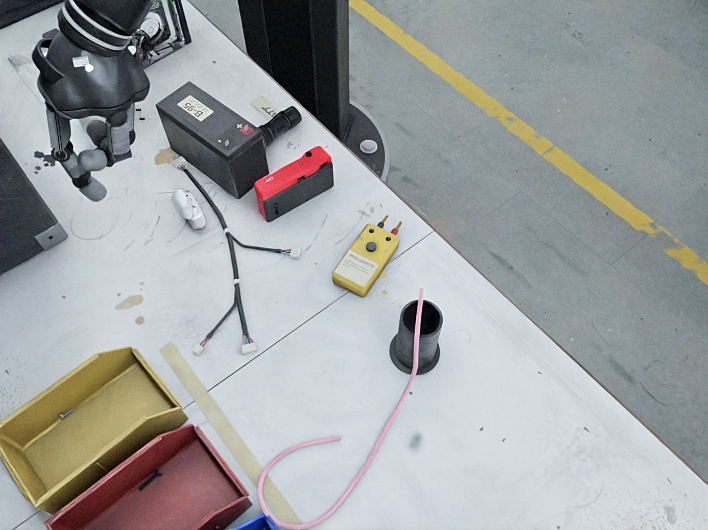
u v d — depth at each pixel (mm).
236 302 812
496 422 733
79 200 906
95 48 540
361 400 747
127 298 820
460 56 2251
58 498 633
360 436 724
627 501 686
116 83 558
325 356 777
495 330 795
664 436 1527
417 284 831
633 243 1825
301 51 1454
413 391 753
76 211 895
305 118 991
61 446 714
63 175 930
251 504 675
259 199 852
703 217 1874
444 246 863
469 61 2237
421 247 862
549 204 1900
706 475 1478
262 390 754
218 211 887
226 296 822
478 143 2031
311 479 699
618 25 2341
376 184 921
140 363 767
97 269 844
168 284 832
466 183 1943
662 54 2256
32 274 840
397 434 726
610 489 693
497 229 1852
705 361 1630
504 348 782
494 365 770
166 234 874
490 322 801
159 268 845
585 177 1955
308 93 1561
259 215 891
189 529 603
